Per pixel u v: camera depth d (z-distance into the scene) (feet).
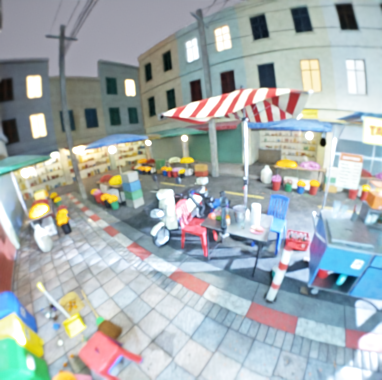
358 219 4.096
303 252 6.772
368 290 2.731
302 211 10.610
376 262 2.516
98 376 2.362
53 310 4.282
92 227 11.499
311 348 2.645
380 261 2.423
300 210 10.802
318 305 3.939
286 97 4.514
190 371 2.824
